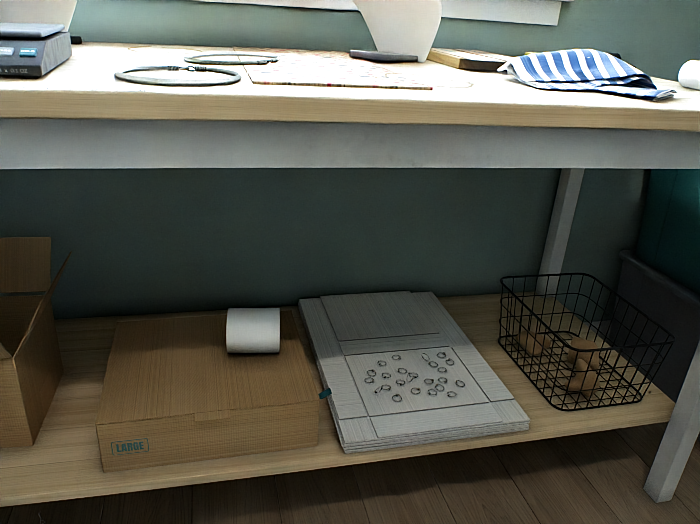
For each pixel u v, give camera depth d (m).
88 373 1.224
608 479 1.336
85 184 1.311
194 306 1.506
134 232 1.386
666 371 1.566
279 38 1.279
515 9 1.364
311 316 1.457
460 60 1.124
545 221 1.658
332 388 1.186
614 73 0.959
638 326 1.662
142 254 1.414
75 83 0.663
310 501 1.223
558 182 1.613
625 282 1.700
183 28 1.224
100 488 0.946
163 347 1.141
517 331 1.508
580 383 1.238
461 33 1.371
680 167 0.903
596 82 0.946
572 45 1.451
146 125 0.688
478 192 1.565
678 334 1.511
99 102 0.629
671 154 0.889
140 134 0.691
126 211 1.360
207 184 1.379
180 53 1.066
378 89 0.775
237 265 1.487
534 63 0.961
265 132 0.726
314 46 1.304
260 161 0.740
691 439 1.205
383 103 0.705
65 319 1.415
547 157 0.838
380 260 1.582
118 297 1.446
